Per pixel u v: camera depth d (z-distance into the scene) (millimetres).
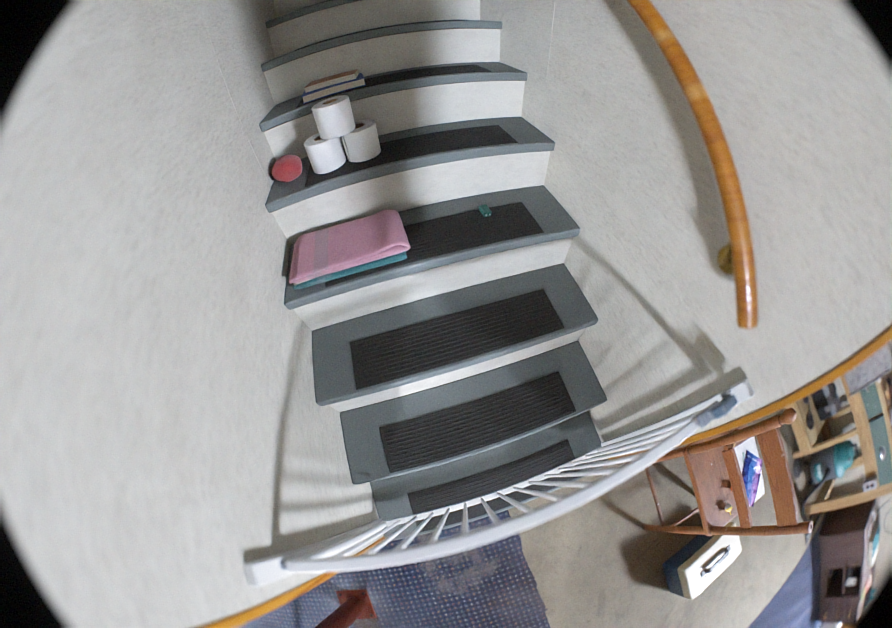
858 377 118
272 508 380
